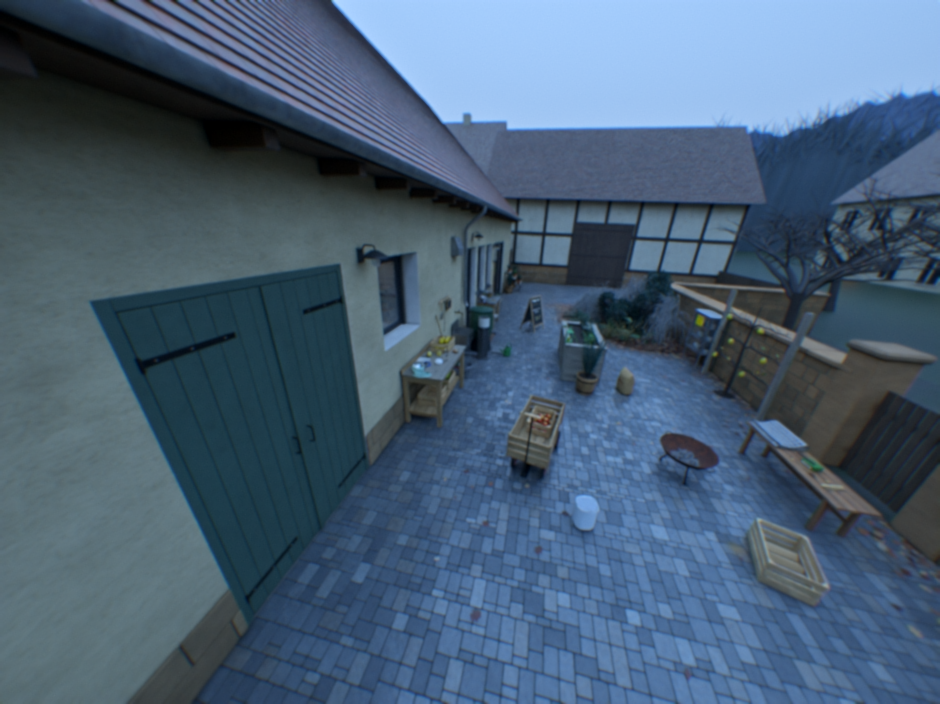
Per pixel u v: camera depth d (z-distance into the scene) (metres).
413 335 4.401
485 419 4.564
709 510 3.206
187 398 1.593
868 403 3.555
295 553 2.525
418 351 4.665
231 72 1.267
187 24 1.273
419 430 4.251
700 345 6.815
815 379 4.156
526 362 6.608
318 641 2.069
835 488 2.963
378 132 2.631
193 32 1.233
